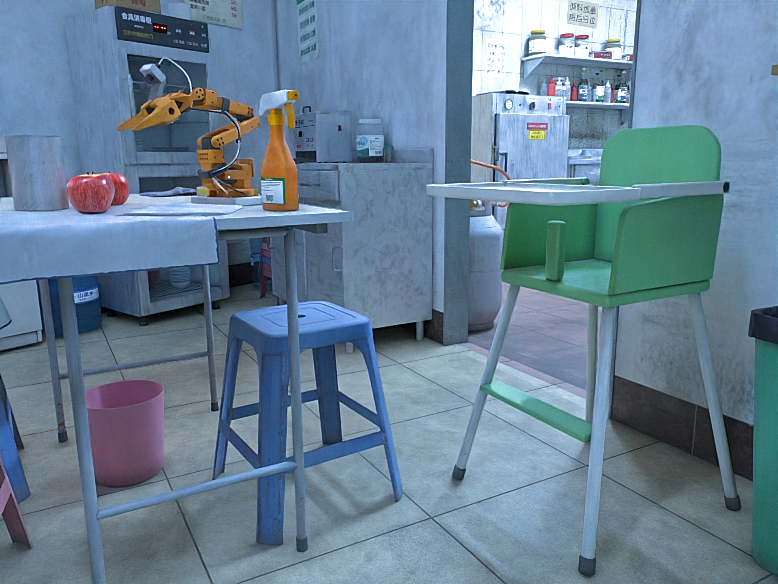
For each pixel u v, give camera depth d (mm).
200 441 1858
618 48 5458
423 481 1614
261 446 1355
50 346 1803
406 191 2660
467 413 2041
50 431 1941
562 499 1525
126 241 986
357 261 2604
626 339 1899
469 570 1266
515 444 1818
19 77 2991
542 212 1529
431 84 2652
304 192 2814
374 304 2681
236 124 1339
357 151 2958
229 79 3903
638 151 1490
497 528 1408
